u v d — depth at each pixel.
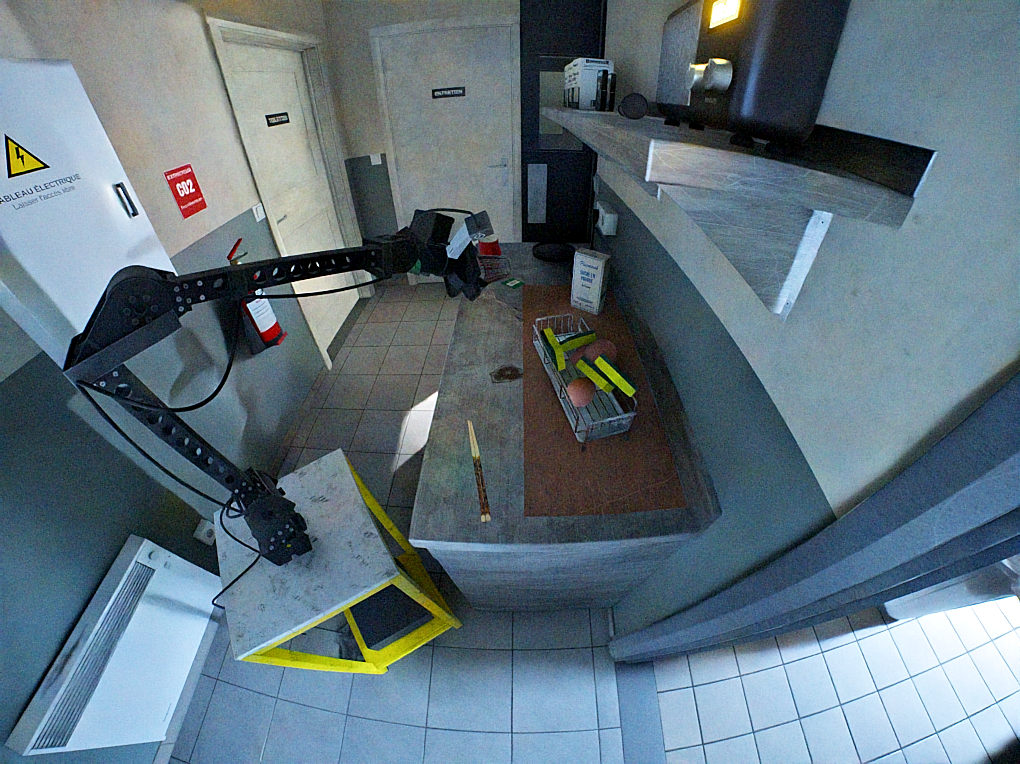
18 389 0.476
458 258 0.667
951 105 0.138
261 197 1.402
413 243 0.563
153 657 0.656
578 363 0.727
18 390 0.476
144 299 0.250
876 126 0.201
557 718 0.885
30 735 0.323
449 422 0.770
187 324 1.053
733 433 0.499
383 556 0.587
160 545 0.849
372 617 0.951
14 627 0.389
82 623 0.520
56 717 0.400
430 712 0.894
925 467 0.175
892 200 0.185
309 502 0.661
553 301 1.131
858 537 0.229
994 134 0.117
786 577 0.317
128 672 0.569
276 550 0.522
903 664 0.803
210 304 1.172
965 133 0.134
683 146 0.184
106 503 0.683
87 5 0.462
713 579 0.506
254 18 1.060
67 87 0.441
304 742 0.766
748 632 0.380
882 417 0.231
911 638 0.862
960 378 0.160
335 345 2.443
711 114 0.248
